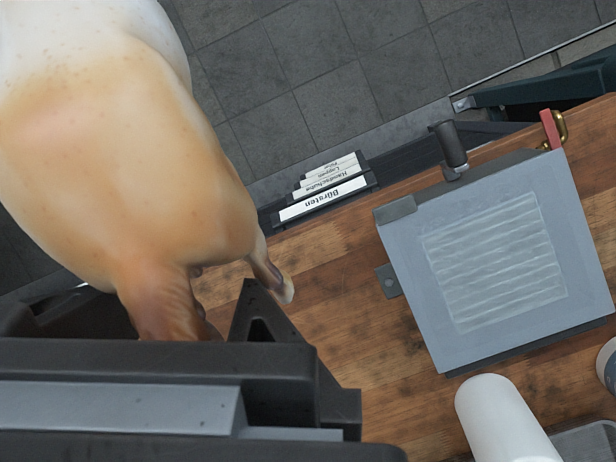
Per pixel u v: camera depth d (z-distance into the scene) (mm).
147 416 69
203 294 534
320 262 515
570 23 1186
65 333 99
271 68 1259
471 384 526
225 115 1299
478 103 1187
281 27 1232
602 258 494
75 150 93
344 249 510
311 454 61
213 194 104
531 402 541
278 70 1259
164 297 101
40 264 1445
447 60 1226
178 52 123
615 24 1190
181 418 69
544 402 540
